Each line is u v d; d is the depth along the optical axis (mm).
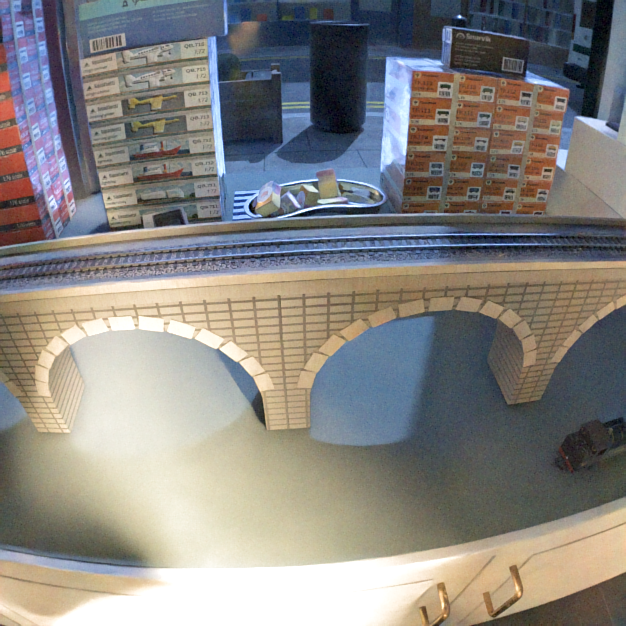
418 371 518
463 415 466
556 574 539
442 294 368
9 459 398
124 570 325
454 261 361
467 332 570
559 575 550
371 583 413
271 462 423
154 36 603
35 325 344
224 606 426
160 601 412
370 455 430
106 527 355
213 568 334
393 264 341
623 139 577
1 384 482
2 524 337
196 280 328
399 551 349
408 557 346
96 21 566
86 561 325
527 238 392
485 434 445
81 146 862
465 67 668
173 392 489
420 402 482
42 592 414
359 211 772
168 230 388
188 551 345
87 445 425
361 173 974
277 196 728
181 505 381
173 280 326
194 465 417
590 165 679
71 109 791
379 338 561
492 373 513
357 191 842
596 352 535
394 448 436
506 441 436
